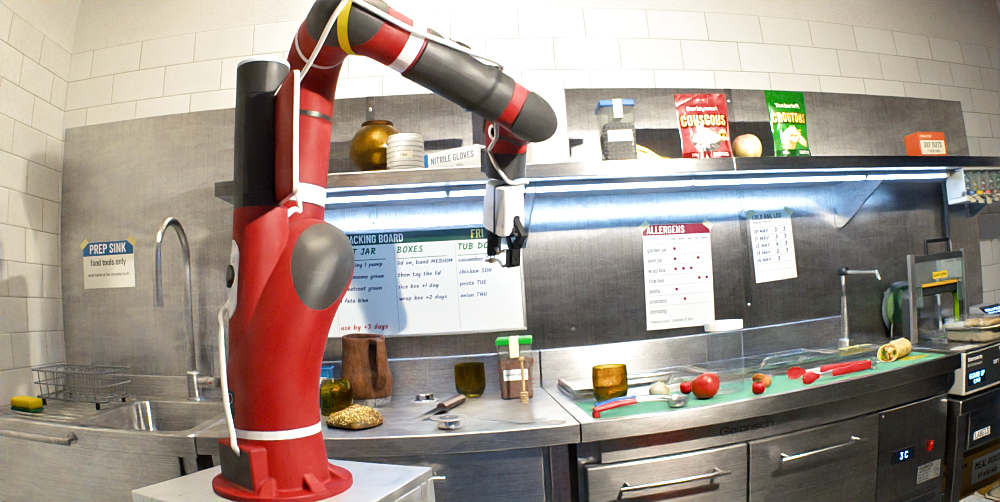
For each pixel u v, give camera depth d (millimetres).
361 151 1609
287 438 796
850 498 1324
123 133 1729
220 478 815
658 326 1849
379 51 1019
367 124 1647
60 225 1676
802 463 1319
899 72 2064
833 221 1955
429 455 1235
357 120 1818
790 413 1339
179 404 1574
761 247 1911
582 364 1797
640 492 1273
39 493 1082
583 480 1303
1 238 1339
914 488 1358
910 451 1360
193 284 1712
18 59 1400
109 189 1706
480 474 1242
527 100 1153
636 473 1277
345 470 897
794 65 2005
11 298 1370
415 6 1879
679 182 1607
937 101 2069
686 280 1873
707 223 1898
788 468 1314
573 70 1911
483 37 1892
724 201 1915
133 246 1697
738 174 1627
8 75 1354
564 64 1910
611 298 1845
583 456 1309
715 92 1952
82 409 1356
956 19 2143
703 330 1865
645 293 1856
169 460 1144
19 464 1082
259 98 860
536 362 1783
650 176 1588
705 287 1877
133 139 1731
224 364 812
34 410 1230
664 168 1552
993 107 2120
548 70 1902
